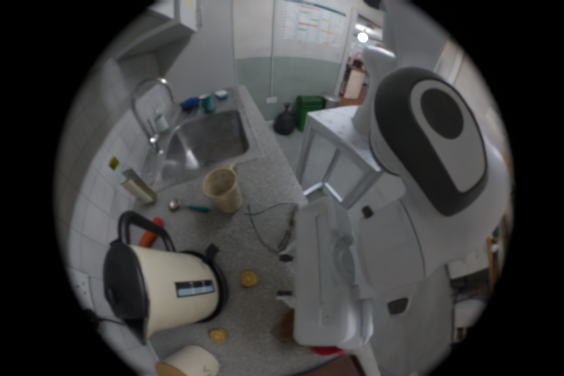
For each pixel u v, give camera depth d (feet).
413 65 0.261
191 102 2.203
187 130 1.999
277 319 0.760
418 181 0.206
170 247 0.762
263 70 4.106
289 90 5.256
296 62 4.111
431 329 1.627
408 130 0.175
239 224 1.118
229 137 2.498
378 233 0.312
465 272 1.751
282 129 6.000
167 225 1.038
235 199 1.040
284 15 2.117
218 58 2.042
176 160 1.797
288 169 1.435
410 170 0.215
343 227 0.530
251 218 1.141
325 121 1.775
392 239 0.273
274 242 1.065
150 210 1.086
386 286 0.264
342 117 1.909
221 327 0.676
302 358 0.569
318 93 5.752
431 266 0.187
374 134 0.296
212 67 2.183
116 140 0.789
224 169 1.029
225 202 0.976
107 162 0.665
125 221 0.394
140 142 1.335
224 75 2.501
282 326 0.730
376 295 3.092
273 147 1.592
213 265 0.869
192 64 1.872
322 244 0.545
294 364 0.533
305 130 2.102
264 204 1.224
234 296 0.827
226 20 1.213
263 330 0.704
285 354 0.592
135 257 0.294
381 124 0.235
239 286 0.872
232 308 0.775
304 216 0.699
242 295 0.838
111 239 0.604
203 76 2.280
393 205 0.334
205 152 2.279
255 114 1.982
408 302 0.244
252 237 1.073
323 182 4.498
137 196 0.910
